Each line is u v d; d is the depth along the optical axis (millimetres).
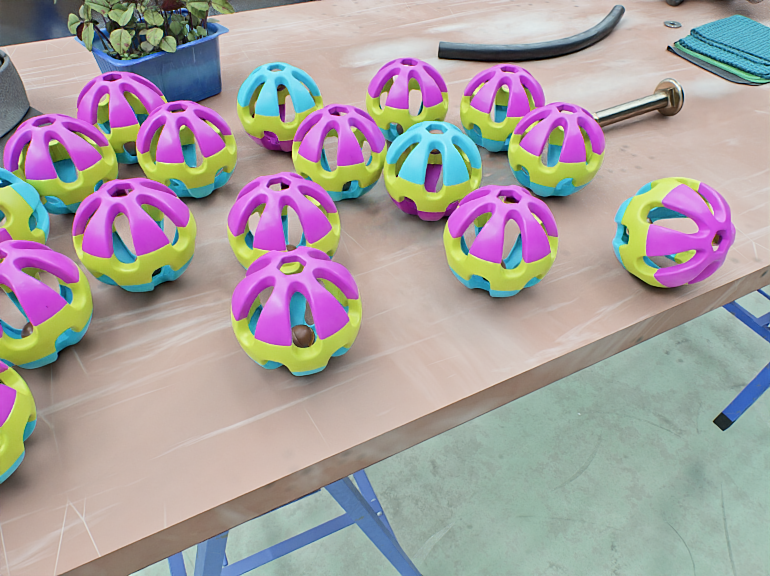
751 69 715
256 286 335
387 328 411
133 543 302
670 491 1220
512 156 503
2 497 317
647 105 616
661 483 1233
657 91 634
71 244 468
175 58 588
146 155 472
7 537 302
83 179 453
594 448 1289
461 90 680
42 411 356
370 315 420
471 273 398
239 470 331
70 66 701
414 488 1212
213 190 526
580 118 477
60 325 347
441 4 886
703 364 1467
